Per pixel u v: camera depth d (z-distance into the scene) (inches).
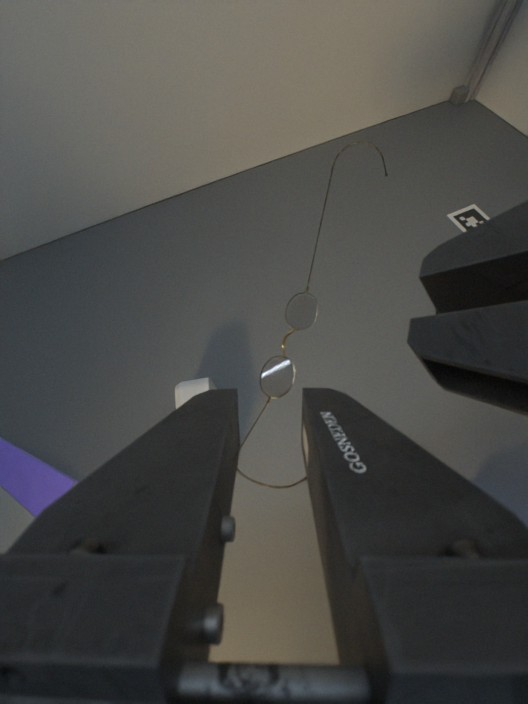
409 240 22.20
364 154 26.37
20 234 23.30
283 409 17.84
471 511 2.21
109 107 18.99
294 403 17.94
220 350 19.69
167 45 17.61
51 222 23.53
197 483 2.57
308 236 23.03
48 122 18.36
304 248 22.58
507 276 3.85
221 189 25.84
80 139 19.79
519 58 24.09
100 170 21.87
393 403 17.52
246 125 23.39
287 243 22.89
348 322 19.84
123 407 18.60
